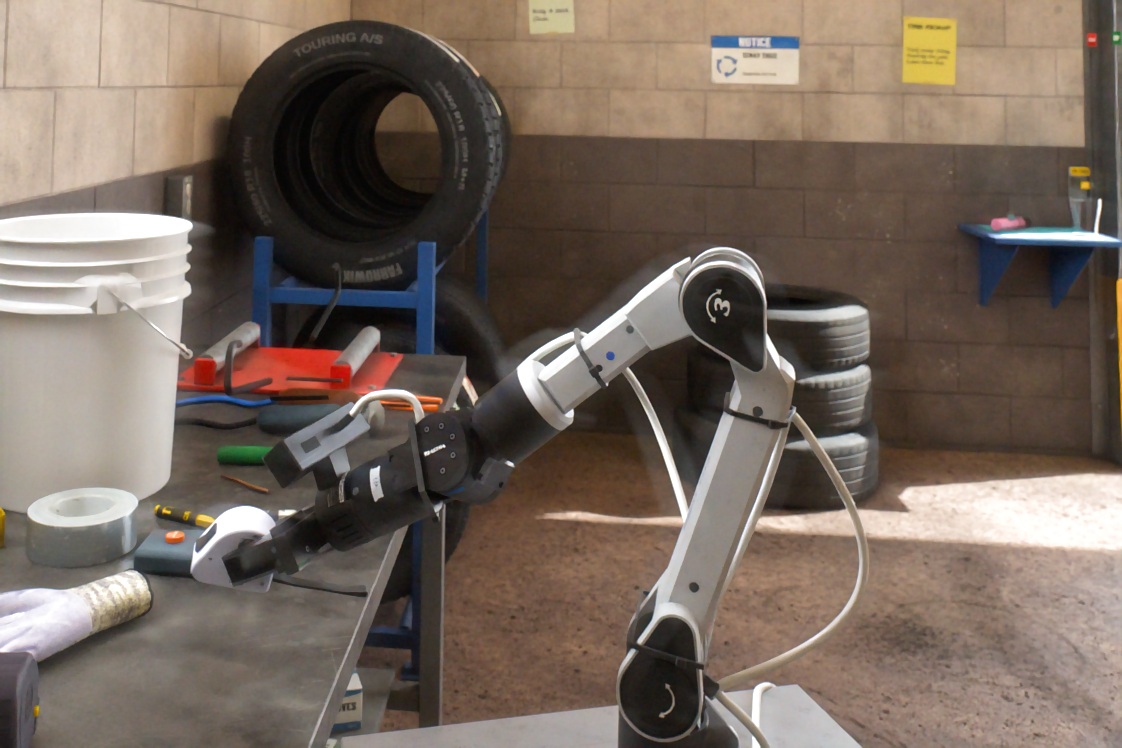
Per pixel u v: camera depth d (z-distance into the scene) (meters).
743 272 0.844
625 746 0.864
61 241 1.546
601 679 2.813
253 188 3.070
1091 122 4.528
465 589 3.297
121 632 1.226
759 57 4.818
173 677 1.136
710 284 0.848
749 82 4.816
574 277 4.844
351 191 3.883
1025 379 4.617
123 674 1.140
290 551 0.902
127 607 1.233
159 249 1.623
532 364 0.918
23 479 1.548
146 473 1.610
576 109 4.890
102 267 1.565
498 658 2.907
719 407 4.125
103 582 1.253
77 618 1.188
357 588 1.026
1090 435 4.576
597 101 4.882
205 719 1.063
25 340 1.553
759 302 0.839
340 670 1.158
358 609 1.288
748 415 0.853
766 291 4.569
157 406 1.627
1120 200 4.502
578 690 2.761
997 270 4.488
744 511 0.850
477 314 3.770
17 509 1.549
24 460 1.548
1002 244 4.438
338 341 3.449
